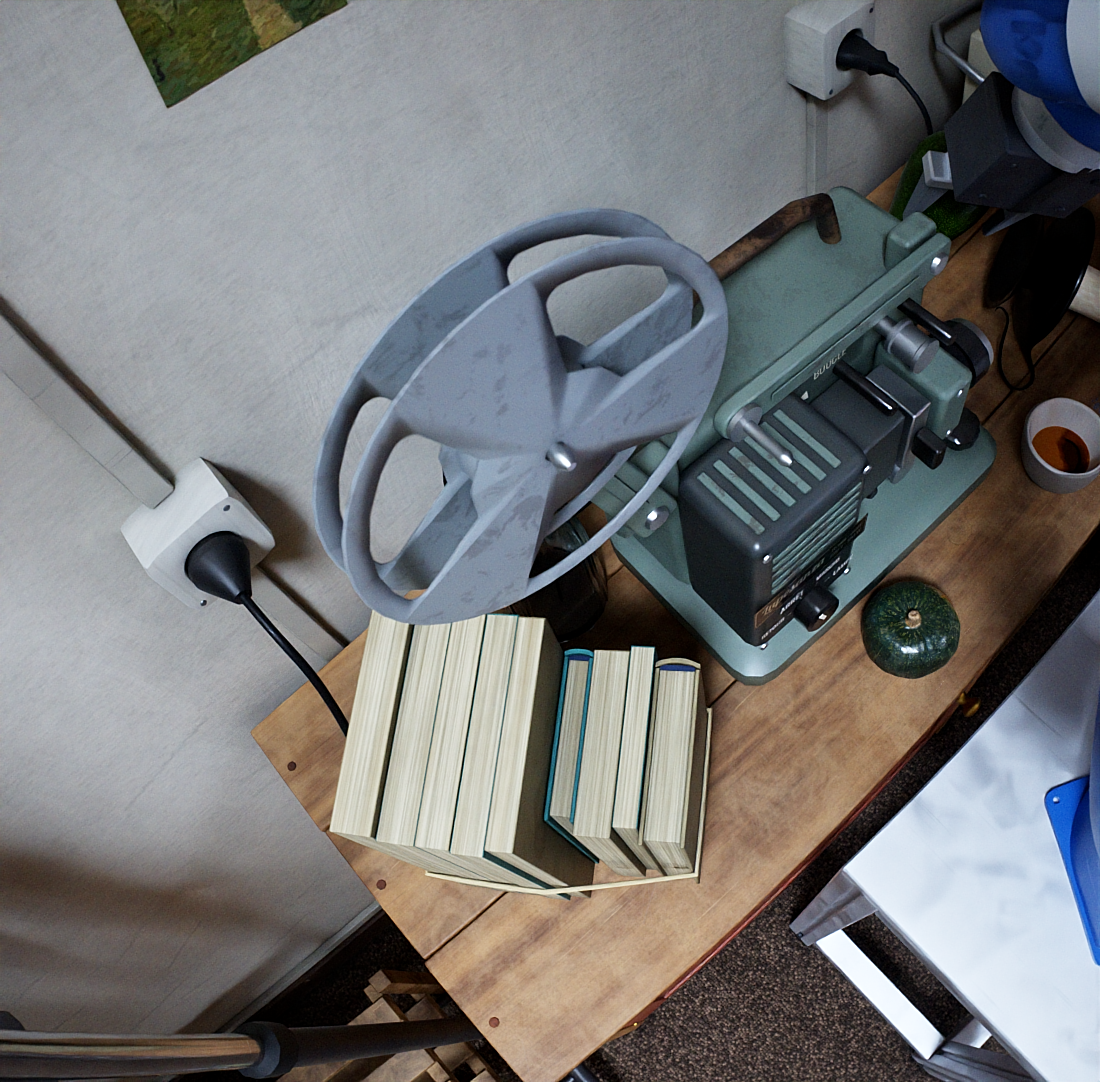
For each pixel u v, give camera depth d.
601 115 0.595
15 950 0.755
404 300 0.593
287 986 1.261
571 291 0.700
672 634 0.724
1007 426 0.736
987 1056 0.806
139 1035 0.393
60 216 0.399
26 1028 0.861
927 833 0.581
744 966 1.231
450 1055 1.136
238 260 0.488
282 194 0.479
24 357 0.422
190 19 0.375
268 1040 0.495
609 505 0.469
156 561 0.535
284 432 0.598
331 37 0.432
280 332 0.542
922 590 0.645
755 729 0.676
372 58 0.456
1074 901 0.534
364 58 0.453
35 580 0.528
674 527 0.602
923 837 0.580
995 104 0.468
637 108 0.612
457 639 0.492
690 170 0.696
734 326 0.552
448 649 0.490
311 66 0.436
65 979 0.850
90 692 0.623
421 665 0.491
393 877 0.684
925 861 0.573
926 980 1.160
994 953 0.533
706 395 0.396
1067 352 0.753
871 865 0.581
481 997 0.630
